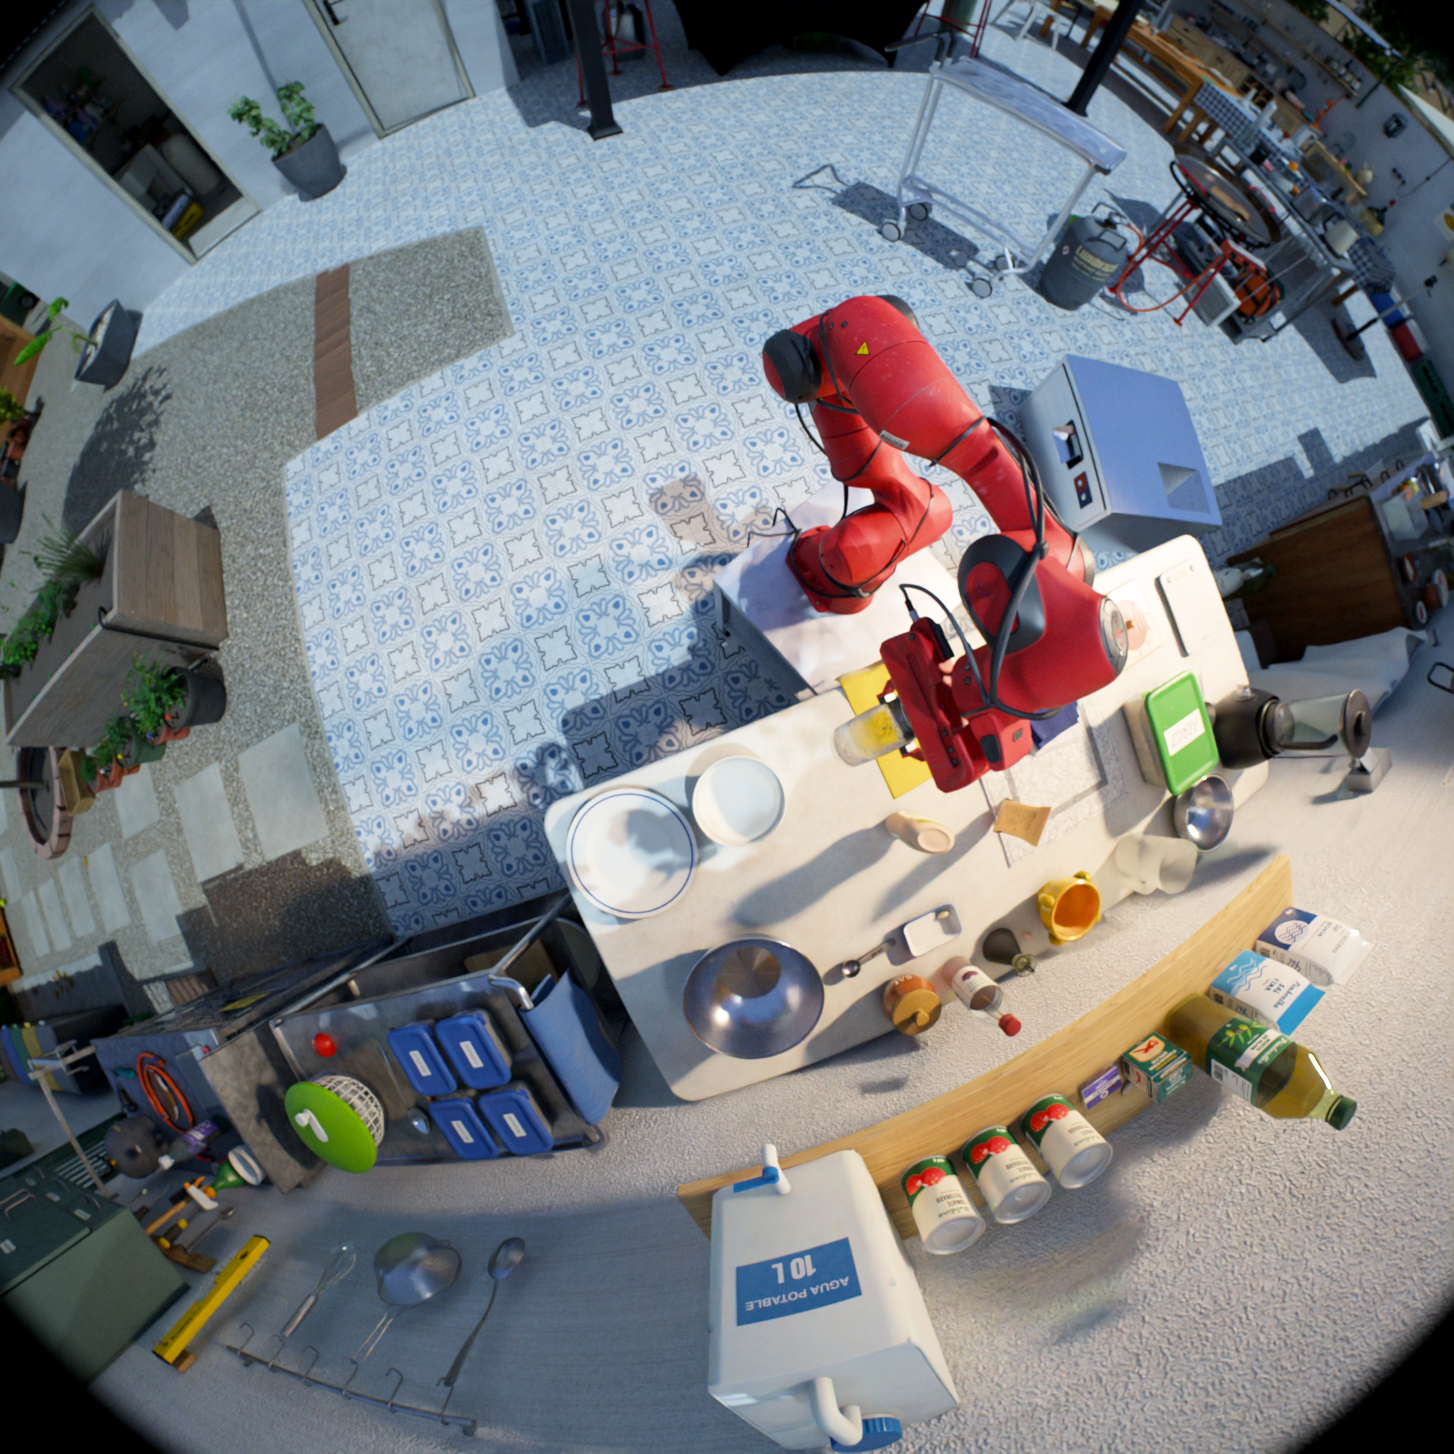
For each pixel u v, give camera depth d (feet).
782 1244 1.153
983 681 1.567
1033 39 7.728
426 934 5.047
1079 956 2.958
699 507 5.958
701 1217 1.508
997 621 1.428
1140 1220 1.020
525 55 7.216
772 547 3.868
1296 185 4.855
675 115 6.755
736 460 6.012
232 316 6.438
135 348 6.486
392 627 5.832
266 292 6.449
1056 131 3.287
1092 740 3.294
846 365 1.600
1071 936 2.893
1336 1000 1.241
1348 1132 0.684
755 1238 1.209
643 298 6.250
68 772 5.393
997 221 6.507
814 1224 1.206
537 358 6.160
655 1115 3.101
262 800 5.619
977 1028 2.809
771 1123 2.679
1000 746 1.605
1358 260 4.581
